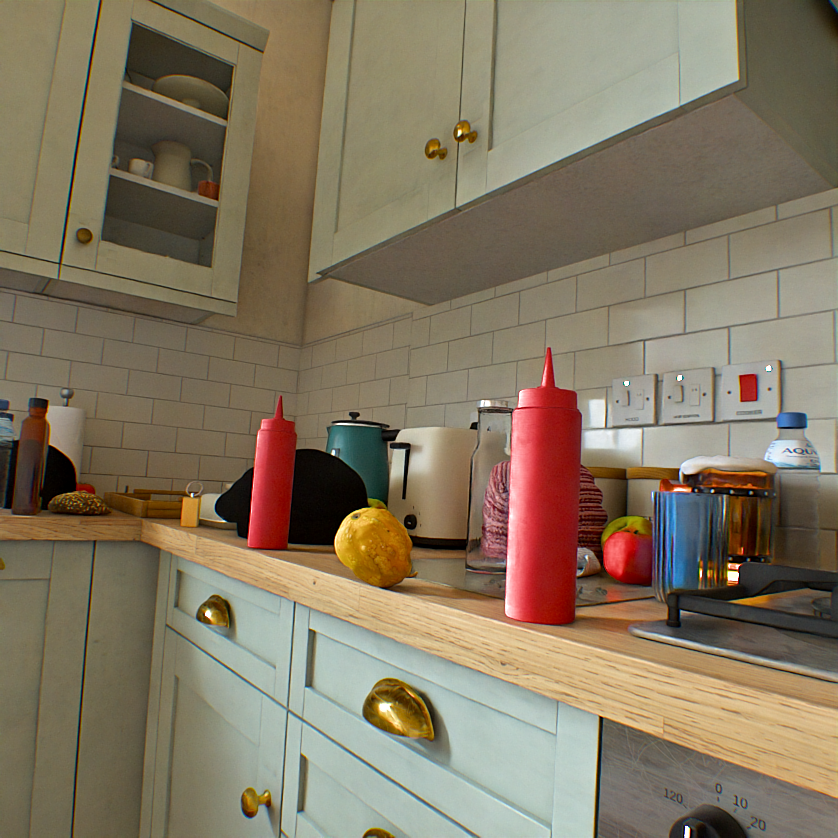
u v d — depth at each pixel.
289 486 0.853
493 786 0.502
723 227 0.996
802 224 0.899
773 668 0.355
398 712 0.564
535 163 0.887
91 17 1.449
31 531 1.089
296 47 2.166
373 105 1.282
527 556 0.460
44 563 1.131
